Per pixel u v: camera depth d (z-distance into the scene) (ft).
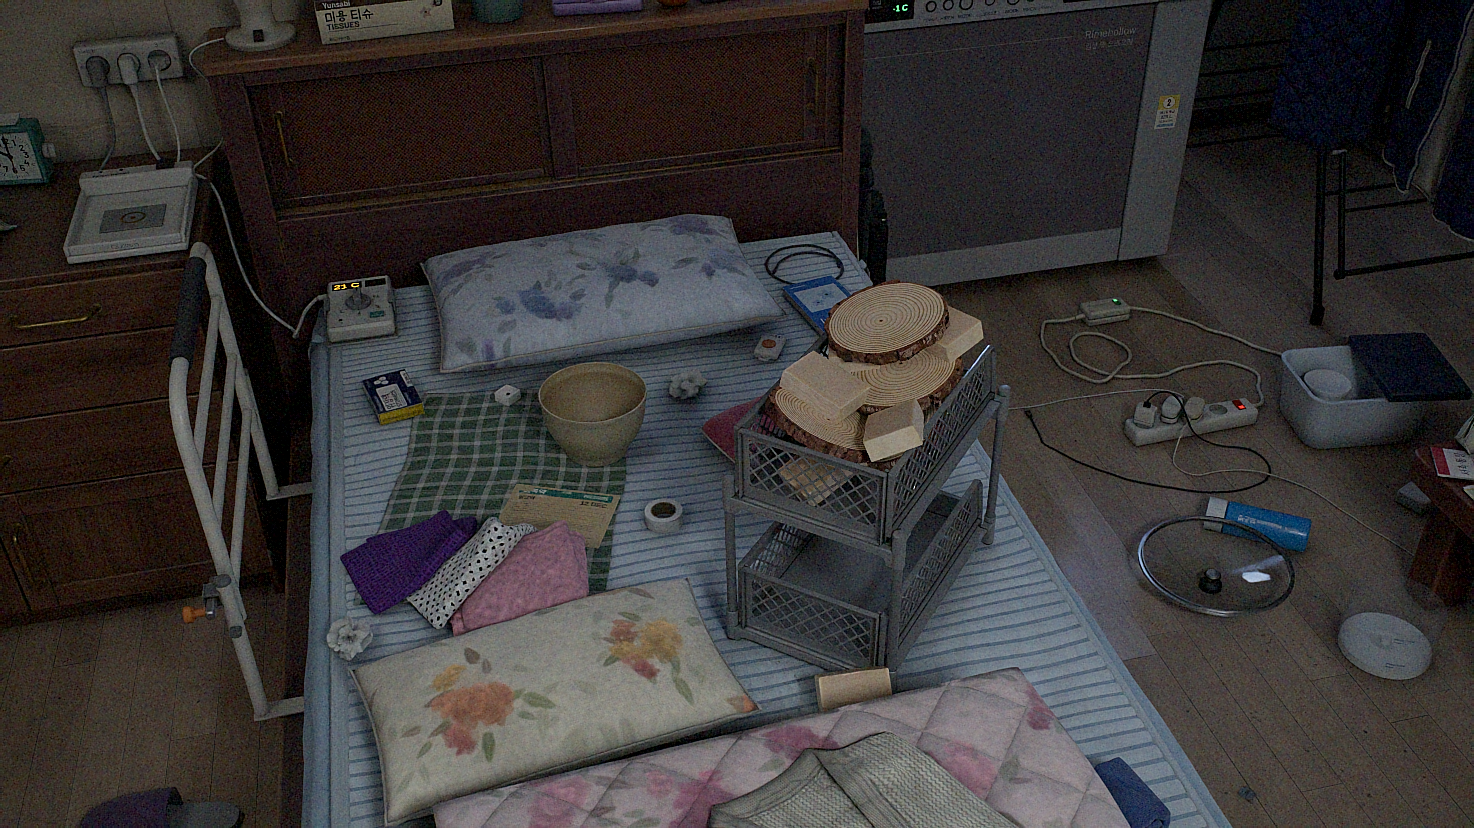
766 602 5.974
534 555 6.098
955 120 10.806
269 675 8.313
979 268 11.613
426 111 8.219
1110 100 11.025
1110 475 9.707
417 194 8.469
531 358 7.529
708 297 7.703
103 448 7.962
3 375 7.575
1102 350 11.003
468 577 5.969
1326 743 7.719
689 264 7.875
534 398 7.446
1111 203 11.577
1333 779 7.515
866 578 6.085
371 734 5.562
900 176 10.972
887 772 4.513
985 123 10.882
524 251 7.999
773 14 8.196
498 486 6.836
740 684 5.534
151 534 8.381
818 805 4.483
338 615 6.119
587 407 7.159
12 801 7.584
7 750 7.880
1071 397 10.487
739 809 4.512
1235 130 14.310
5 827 7.442
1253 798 7.424
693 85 8.455
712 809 4.515
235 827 7.379
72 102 8.349
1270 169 13.559
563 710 5.242
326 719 5.685
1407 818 7.297
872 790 4.457
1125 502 9.463
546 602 5.925
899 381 5.535
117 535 8.330
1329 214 12.777
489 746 5.153
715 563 6.347
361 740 5.536
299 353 8.747
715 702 5.377
